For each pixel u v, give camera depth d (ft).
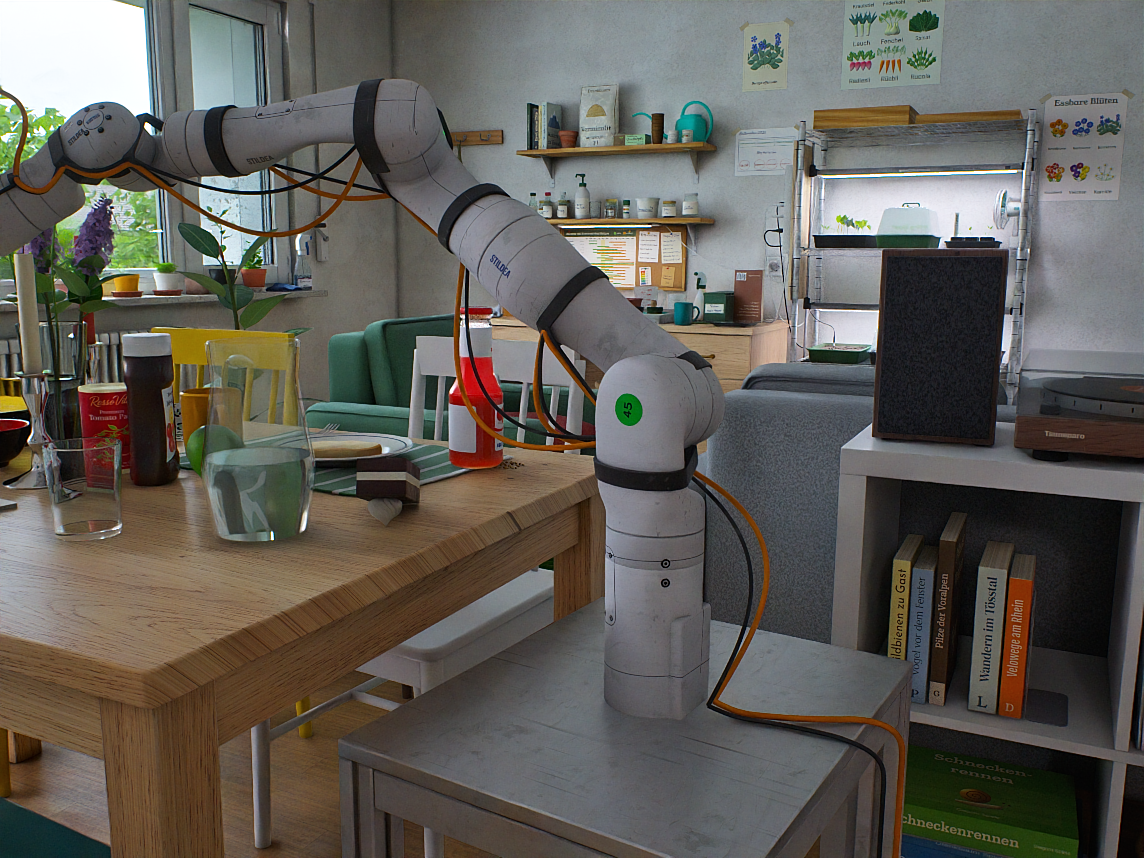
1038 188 13.895
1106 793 4.651
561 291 3.133
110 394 4.295
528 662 3.456
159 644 2.463
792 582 6.229
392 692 7.992
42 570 3.034
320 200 16.628
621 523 2.988
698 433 2.990
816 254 15.192
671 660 3.014
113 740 2.494
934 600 4.860
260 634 2.622
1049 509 5.514
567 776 2.699
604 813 2.520
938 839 5.008
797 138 15.212
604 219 16.079
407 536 3.427
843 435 5.959
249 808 6.303
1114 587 5.365
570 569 4.695
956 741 5.934
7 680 2.756
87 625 2.586
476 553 3.836
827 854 5.078
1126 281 13.602
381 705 6.254
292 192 16.140
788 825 2.479
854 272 15.144
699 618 3.073
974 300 4.655
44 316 12.367
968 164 14.238
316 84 16.319
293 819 6.183
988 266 4.610
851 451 4.718
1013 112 12.638
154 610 2.699
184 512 3.728
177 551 3.237
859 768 3.026
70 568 3.055
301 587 2.893
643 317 3.162
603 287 3.175
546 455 4.843
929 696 4.861
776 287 15.694
